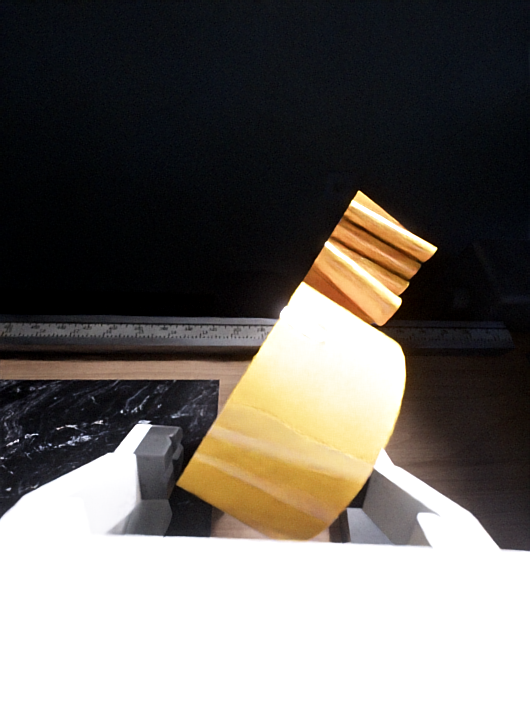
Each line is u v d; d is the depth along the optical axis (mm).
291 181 822
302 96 645
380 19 543
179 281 1201
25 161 758
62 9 524
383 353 80
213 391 218
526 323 251
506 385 237
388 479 76
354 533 165
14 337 212
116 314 1291
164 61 589
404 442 210
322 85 629
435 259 1118
